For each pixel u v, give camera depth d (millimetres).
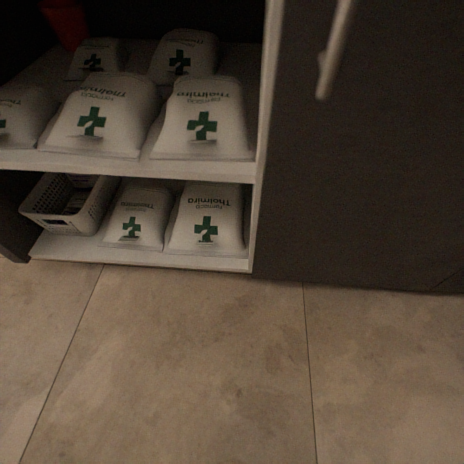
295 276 640
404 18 222
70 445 525
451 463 515
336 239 498
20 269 756
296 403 571
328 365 616
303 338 652
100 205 727
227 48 730
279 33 246
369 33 232
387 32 231
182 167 429
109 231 705
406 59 247
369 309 698
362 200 406
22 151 449
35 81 601
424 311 696
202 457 516
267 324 671
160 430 540
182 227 689
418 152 329
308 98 283
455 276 582
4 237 617
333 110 292
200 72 589
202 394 579
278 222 467
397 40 235
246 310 692
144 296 712
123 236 695
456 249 496
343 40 203
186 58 592
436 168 347
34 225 701
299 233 490
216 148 443
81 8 649
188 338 648
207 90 465
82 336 648
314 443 531
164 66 595
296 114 299
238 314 686
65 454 516
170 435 536
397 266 564
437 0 211
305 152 341
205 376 600
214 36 652
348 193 396
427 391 587
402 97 275
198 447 525
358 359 625
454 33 228
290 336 654
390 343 647
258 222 472
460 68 250
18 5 614
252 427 545
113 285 730
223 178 429
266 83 291
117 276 746
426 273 580
